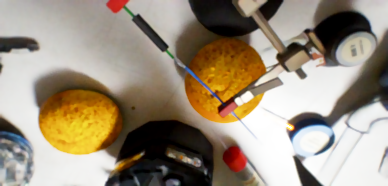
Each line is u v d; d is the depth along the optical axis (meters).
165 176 0.205
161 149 0.209
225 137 0.260
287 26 0.201
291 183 0.294
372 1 0.193
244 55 0.177
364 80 0.226
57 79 0.224
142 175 0.202
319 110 0.243
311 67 0.219
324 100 0.237
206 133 0.257
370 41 0.182
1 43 0.208
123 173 0.205
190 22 0.198
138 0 0.190
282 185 0.296
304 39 0.207
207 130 0.255
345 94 0.233
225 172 0.286
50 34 0.204
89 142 0.217
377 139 0.260
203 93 0.183
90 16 0.197
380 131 0.255
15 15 0.197
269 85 0.133
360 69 0.221
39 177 0.285
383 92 0.232
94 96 0.215
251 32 0.194
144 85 0.228
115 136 0.232
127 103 0.238
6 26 0.201
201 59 0.185
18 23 0.200
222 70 0.176
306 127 0.237
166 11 0.194
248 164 0.280
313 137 0.243
